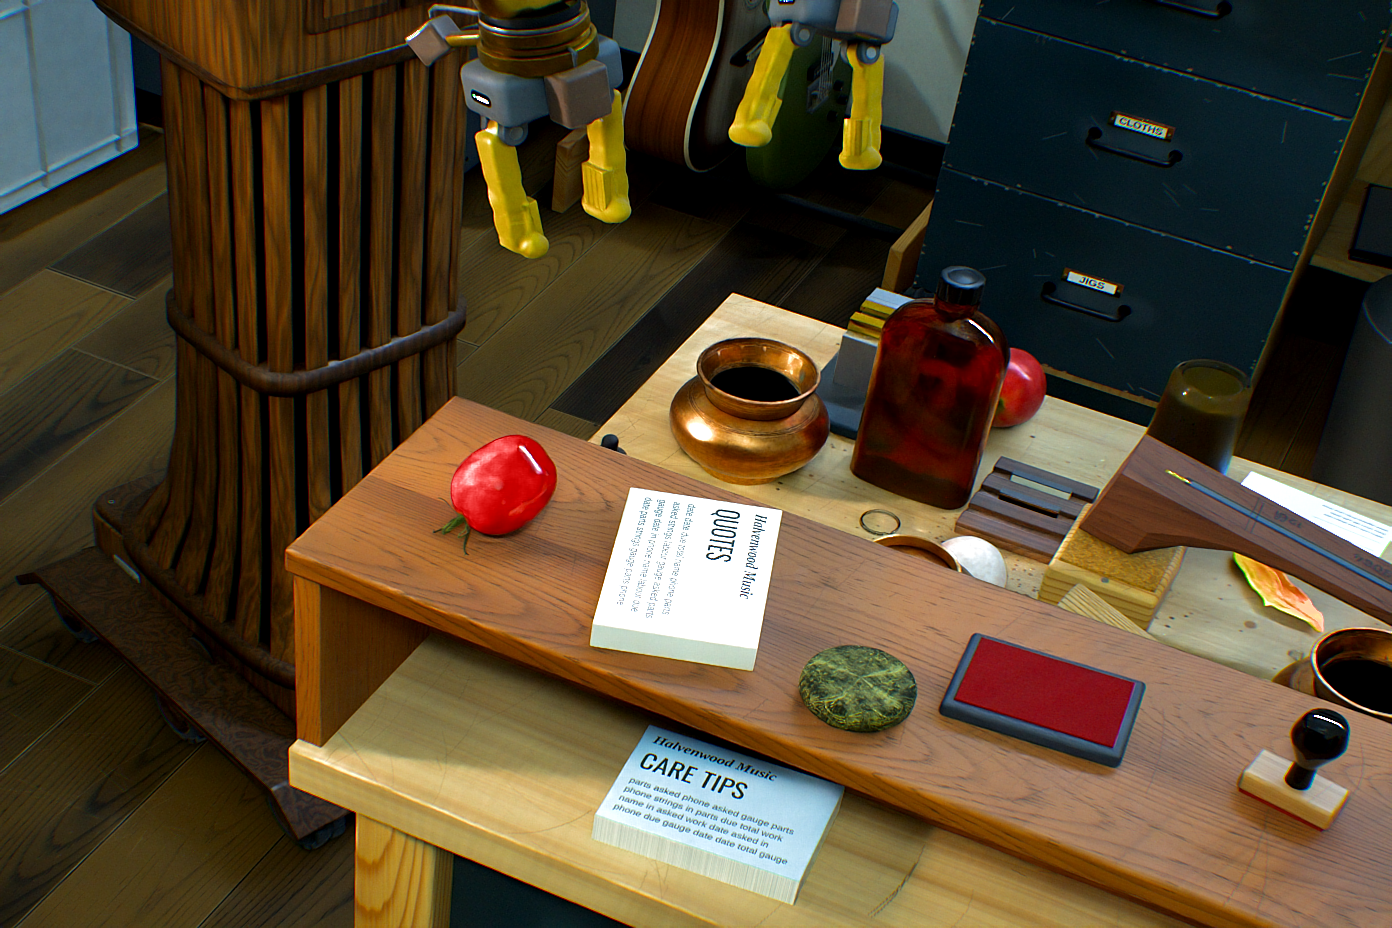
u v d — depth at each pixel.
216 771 2.435
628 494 1.257
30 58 3.195
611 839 1.297
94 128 3.400
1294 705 1.199
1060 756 1.147
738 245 3.461
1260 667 1.497
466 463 1.220
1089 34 2.742
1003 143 2.894
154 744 2.458
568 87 1.222
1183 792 1.135
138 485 2.526
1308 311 3.485
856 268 3.443
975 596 1.245
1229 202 2.806
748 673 1.173
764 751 1.147
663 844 1.283
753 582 1.205
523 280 3.312
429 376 2.222
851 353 1.673
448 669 1.409
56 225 3.297
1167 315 2.953
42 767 2.412
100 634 2.414
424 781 1.328
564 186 3.444
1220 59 2.688
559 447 1.317
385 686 1.390
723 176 3.418
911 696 1.147
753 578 1.208
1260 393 3.278
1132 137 2.807
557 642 1.177
